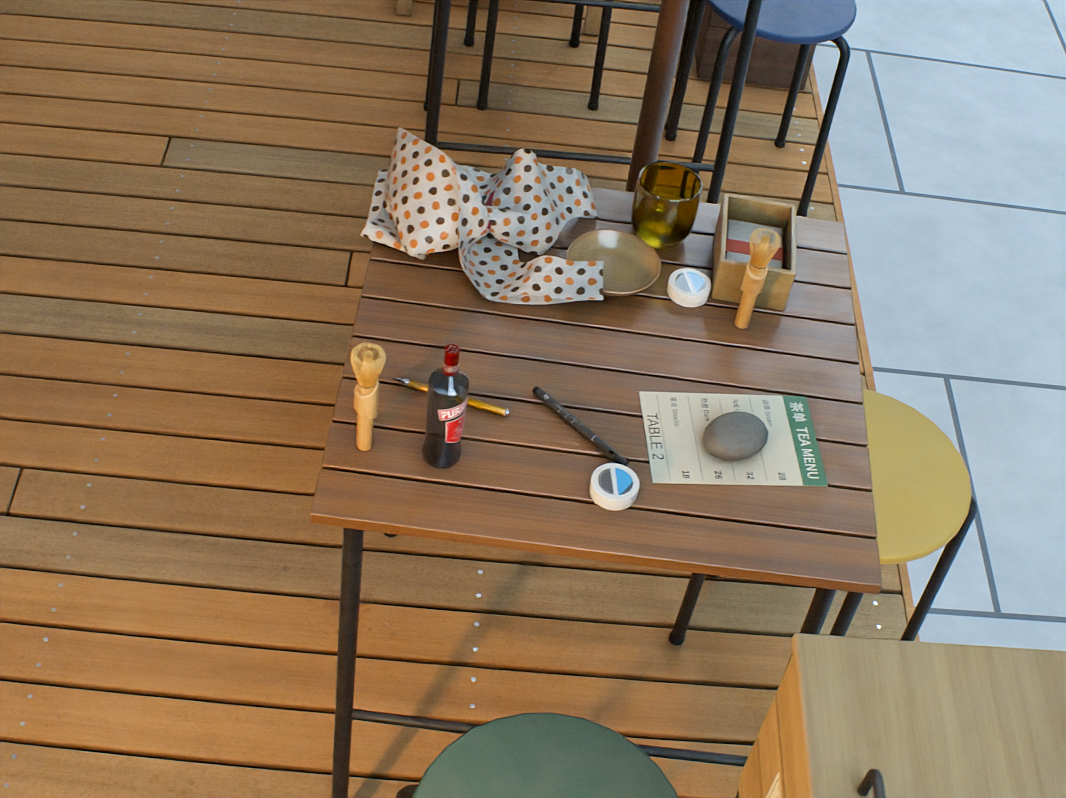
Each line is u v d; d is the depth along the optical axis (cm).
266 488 240.8
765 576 149.4
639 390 164.2
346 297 273.1
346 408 157.4
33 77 308.7
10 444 240.0
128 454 241.7
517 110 319.4
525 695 219.4
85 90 307.4
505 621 228.1
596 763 162.0
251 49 324.0
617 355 167.6
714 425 158.0
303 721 211.8
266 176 295.5
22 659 212.7
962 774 105.1
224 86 313.4
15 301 262.6
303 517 237.2
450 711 216.0
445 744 212.1
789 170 317.1
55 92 305.9
